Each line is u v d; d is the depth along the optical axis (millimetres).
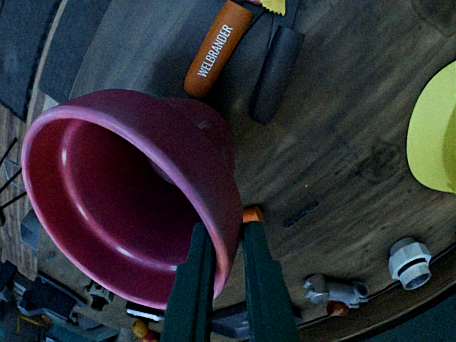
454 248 352
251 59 207
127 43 203
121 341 649
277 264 93
